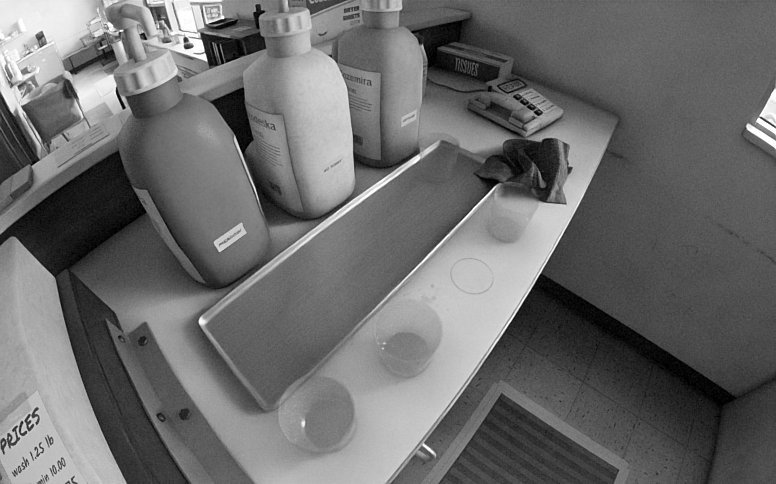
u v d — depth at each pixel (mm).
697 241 867
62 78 2087
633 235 1039
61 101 1923
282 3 323
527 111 699
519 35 913
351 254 469
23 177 314
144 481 171
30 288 208
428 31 902
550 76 932
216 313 393
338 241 484
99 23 4676
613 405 1127
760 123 594
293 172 436
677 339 1105
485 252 482
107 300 395
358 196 535
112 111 2982
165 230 320
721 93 602
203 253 360
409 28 786
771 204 623
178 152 280
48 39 3903
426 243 486
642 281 1106
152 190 279
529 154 619
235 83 516
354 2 643
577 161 662
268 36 333
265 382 339
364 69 469
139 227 499
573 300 1414
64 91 1910
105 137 392
